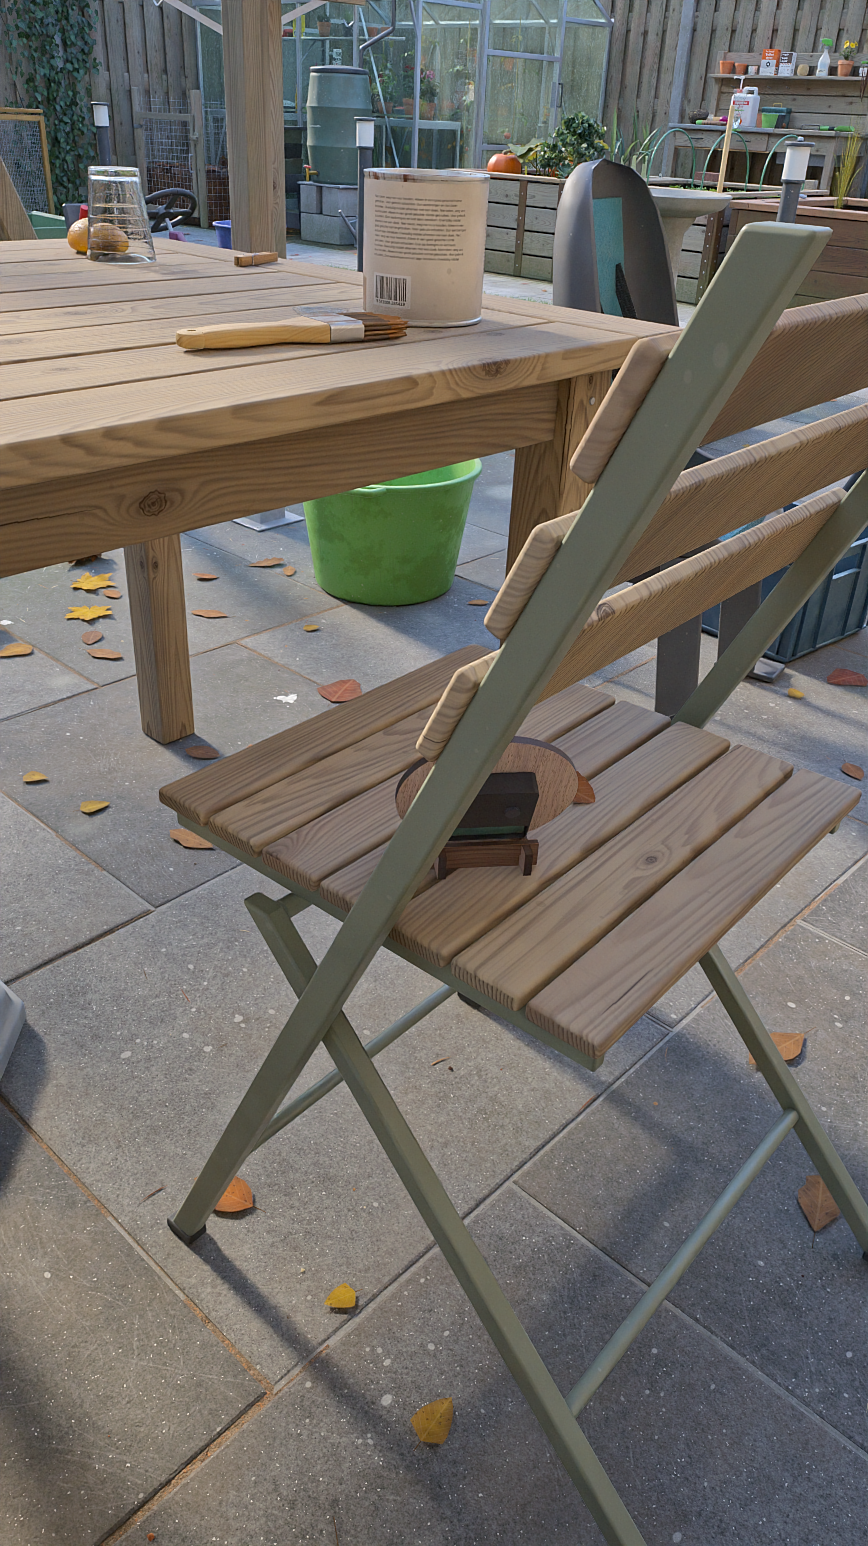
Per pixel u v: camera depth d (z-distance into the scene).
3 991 1.228
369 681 2.052
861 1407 0.923
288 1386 0.918
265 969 1.359
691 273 6.466
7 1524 0.821
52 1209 1.054
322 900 0.763
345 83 7.991
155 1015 1.282
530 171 7.905
